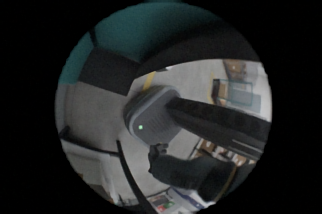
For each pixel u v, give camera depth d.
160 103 0.498
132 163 0.757
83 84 0.341
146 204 0.124
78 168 0.125
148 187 1.120
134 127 0.433
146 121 0.470
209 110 0.325
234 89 2.551
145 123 0.469
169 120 0.574
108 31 0.057
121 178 0.684
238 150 0.197
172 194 1.545
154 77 0.702
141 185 0.964
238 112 0.220
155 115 0.497
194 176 0.060
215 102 1.746
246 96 1.966
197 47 0.060
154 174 0.097
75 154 0.189
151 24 0.055
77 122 0.345
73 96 0.292
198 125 0.372
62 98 0.185
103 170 0.340
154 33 0.075
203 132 0.378
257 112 1.381
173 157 0.098
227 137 0.236
